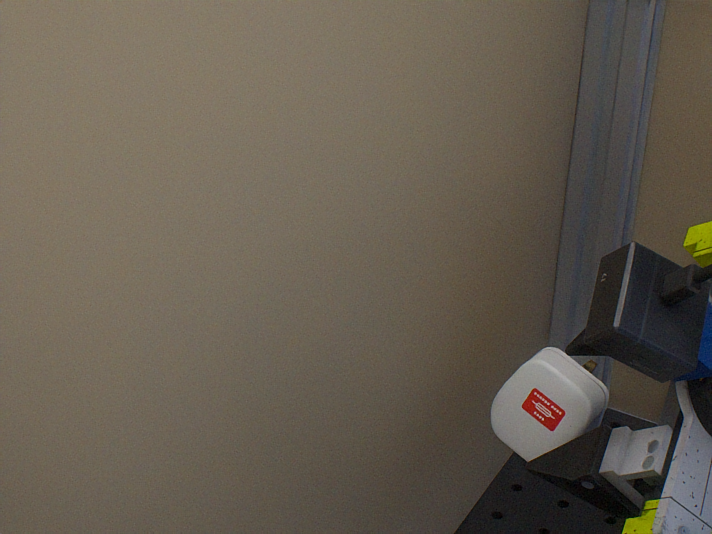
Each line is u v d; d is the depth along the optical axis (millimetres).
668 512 729
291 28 584
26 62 455
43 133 471
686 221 929
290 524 708
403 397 786
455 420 863
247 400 637
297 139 612
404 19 667
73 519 546
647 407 997
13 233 471
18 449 505
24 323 489
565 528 922
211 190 566
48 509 530
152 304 552
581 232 928
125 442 562
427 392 813
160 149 529
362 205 681
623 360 731
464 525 922
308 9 592
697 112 897
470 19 728
